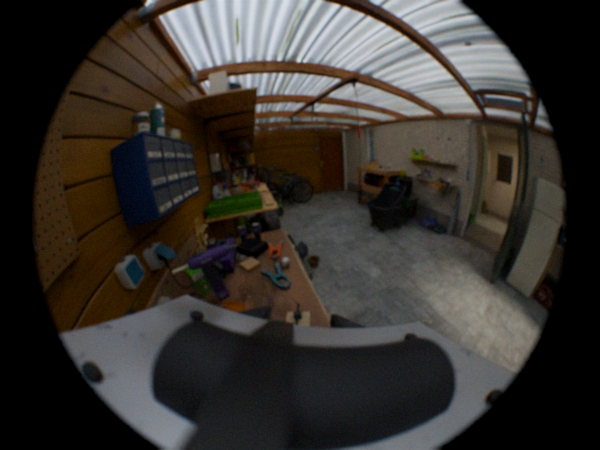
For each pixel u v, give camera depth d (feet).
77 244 0.309
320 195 17.543
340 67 3.684
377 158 12.769
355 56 2.894
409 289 4.444
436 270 4.850
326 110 9.444
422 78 3.119
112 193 0.824
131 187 0.953
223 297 1.604
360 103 7.012
